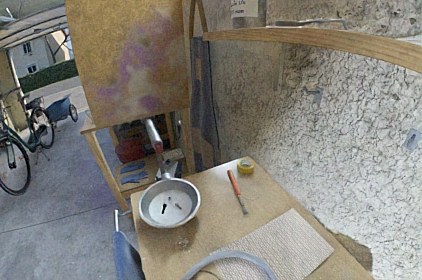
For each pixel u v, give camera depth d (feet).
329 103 0.923
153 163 4.716
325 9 0.716
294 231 1.138
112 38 2.280
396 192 0.622
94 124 2.948
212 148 2.731
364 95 0.709
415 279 0.459
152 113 3.238
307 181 1.246
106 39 2.245
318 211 1.194
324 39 0.409
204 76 2.292
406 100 0.514
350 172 0.891
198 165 3.746
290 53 1.075
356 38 0.324
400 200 0.606
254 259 0.961
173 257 1.033
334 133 0.936
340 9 0.644
